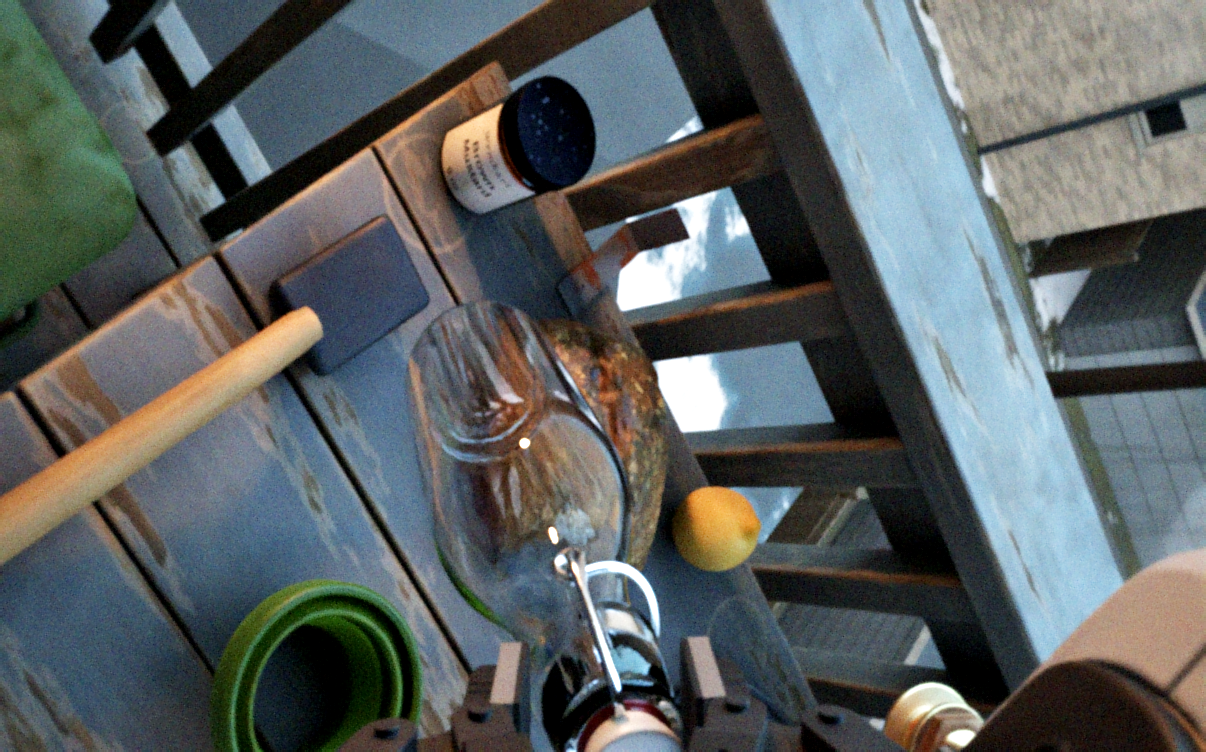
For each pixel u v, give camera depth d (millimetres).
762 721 208
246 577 623
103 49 1307
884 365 700
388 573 682
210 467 615
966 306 727
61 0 1367
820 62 644
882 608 883
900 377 696
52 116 947
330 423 665
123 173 992
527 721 246
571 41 777
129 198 991
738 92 749
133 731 577
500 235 761
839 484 838
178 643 596
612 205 842
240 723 557
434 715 695
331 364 626
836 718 206
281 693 631
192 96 1217
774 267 814
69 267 952
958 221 730
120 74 1407
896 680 948
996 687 880
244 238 639
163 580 593
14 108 925
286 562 640
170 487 600
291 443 648
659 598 831
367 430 681
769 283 812
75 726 559
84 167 961
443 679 702
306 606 586
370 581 674
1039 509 768
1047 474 779
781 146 661
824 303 749
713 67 752
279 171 1174
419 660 617
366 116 1005
